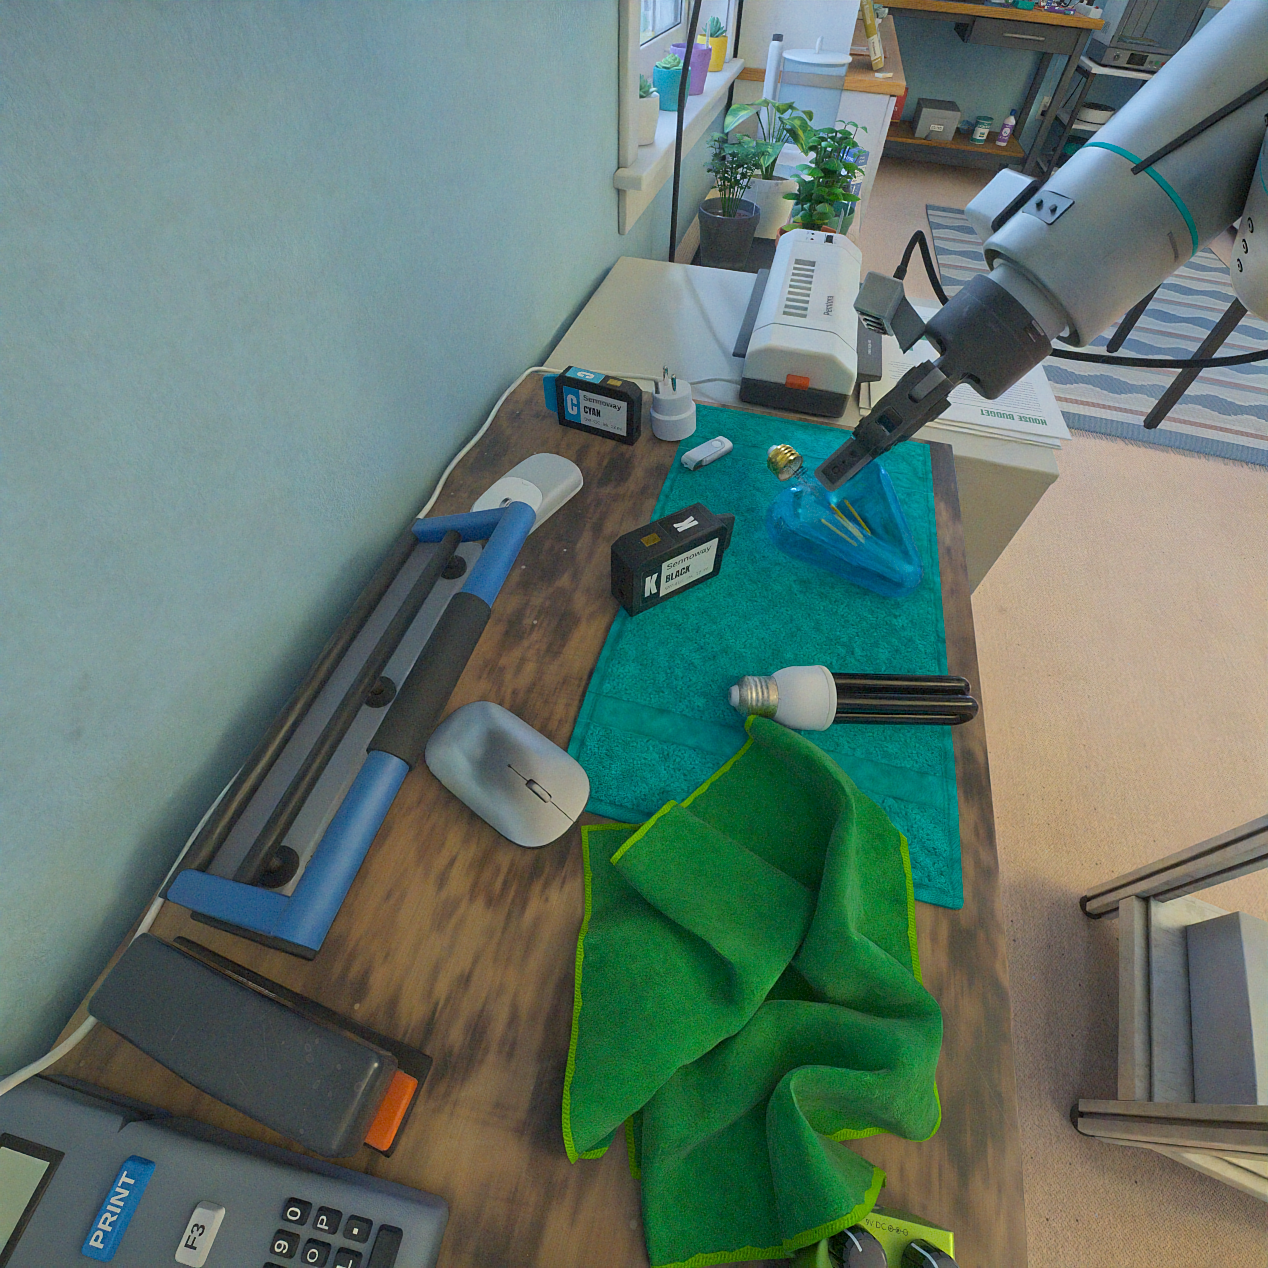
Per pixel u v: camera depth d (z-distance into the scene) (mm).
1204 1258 723
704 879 309
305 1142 213
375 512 479
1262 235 288
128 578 288
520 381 635
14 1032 272
